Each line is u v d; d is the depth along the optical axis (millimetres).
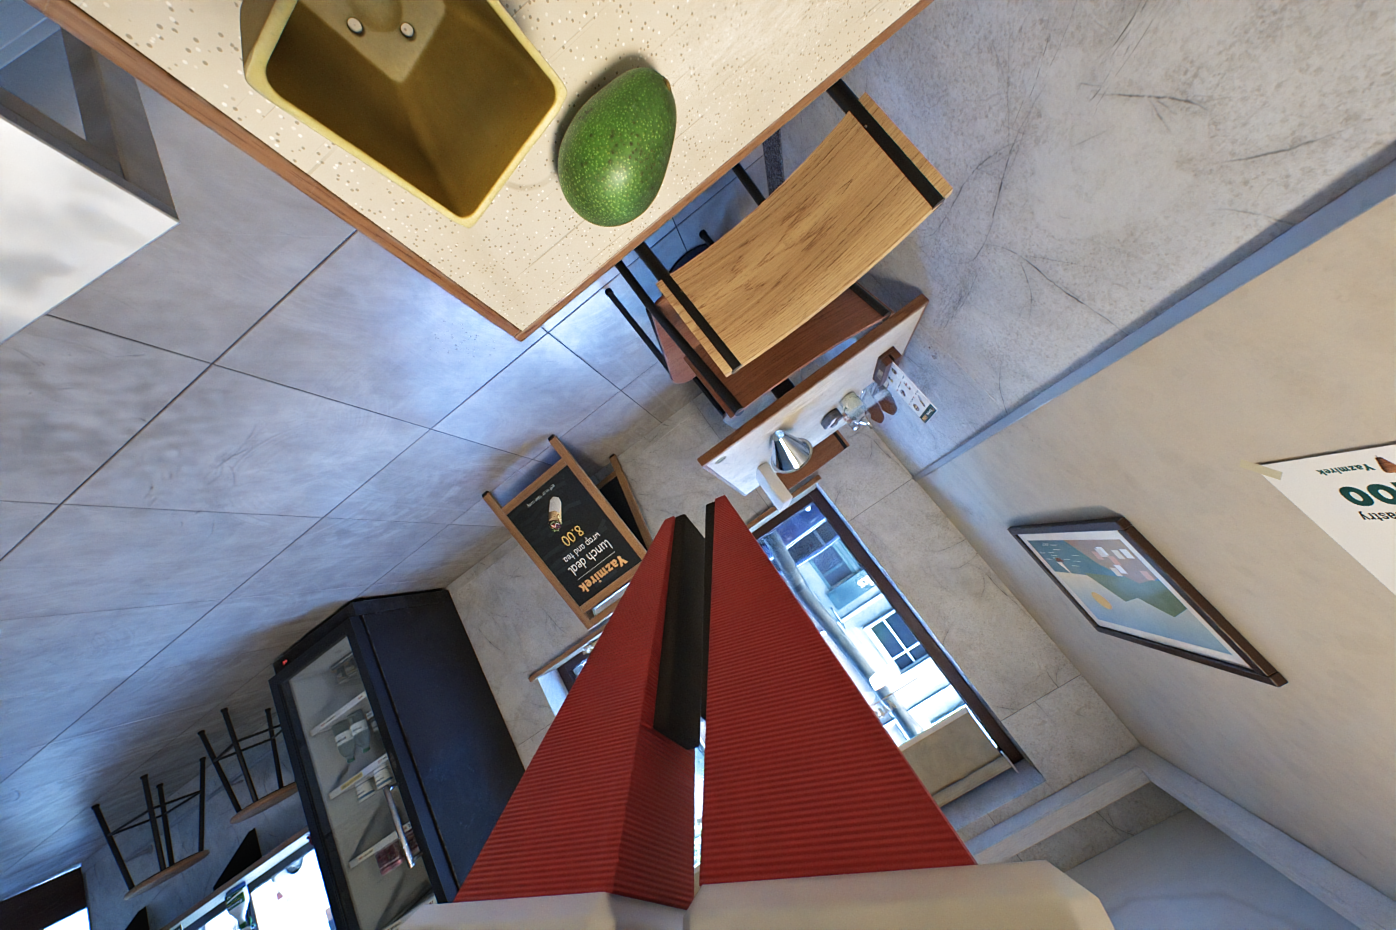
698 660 53
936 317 1074
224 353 936
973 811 1855
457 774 2022
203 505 1220
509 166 209
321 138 227
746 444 1167
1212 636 908
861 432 2183
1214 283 517
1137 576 1003
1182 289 558
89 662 1480
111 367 844
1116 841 1681
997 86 598
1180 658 1092
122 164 319
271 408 1096
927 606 1981
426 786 1880
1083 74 505
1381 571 562
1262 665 836
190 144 670
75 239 311
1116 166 535
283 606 1859
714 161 374
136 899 2933
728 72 318
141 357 858
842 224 602
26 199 285
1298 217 428
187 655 1762
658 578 57
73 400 854
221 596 1581
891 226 582
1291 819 1117
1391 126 351
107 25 168
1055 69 526
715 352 629
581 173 269
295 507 1423
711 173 383
